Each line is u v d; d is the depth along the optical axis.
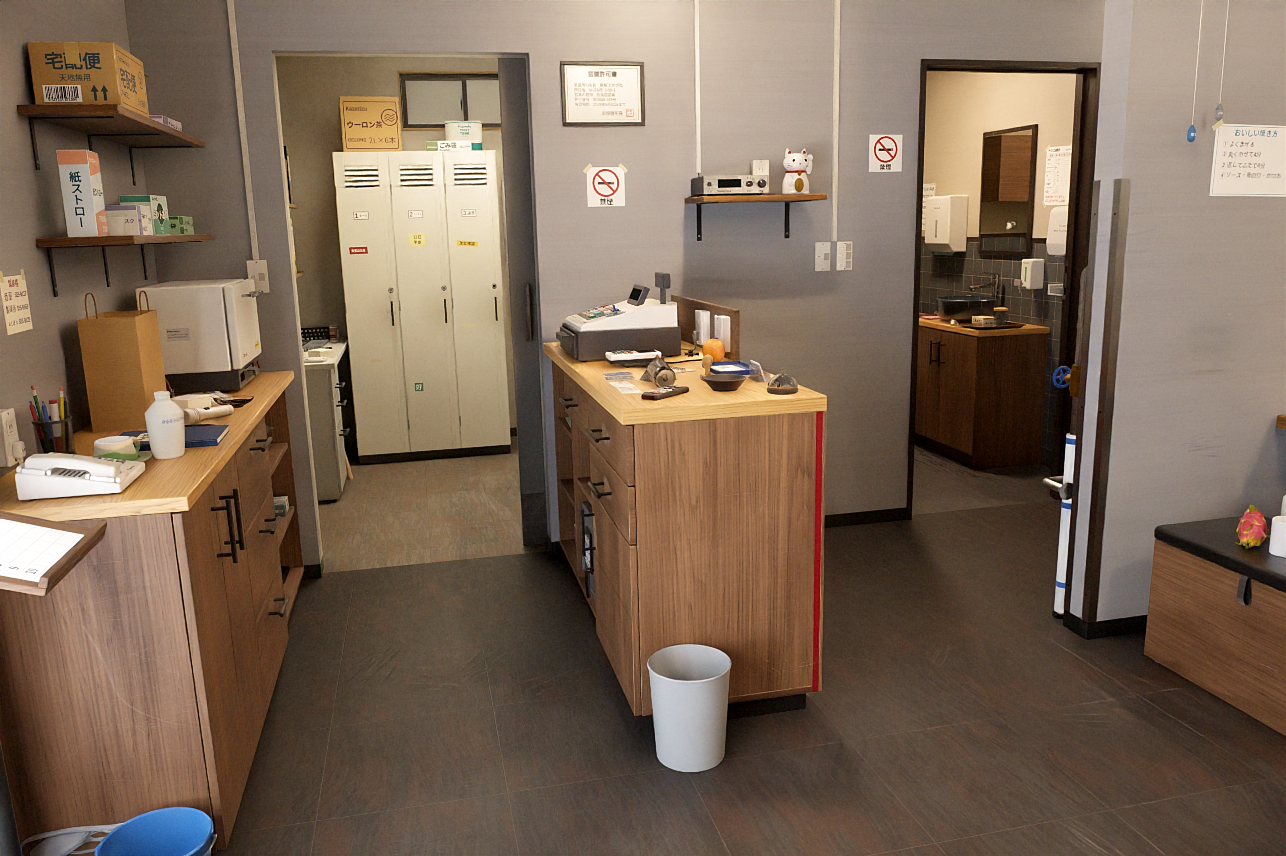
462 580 3.783
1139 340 2.926
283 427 3.621
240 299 3.155
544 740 2.586
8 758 1.911
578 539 3.531
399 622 3.391
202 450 2.295
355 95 5.744
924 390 5.649
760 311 4.042
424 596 3.627
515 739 2.595
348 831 2.209
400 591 3.683
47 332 2.415
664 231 3.883
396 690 2.888
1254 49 2.819
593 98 3.716
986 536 4.140
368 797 2.342
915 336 4.217
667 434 2.440
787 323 4.080
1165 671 2.874
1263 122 2.875
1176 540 2.807
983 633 3.177
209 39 3.378
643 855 2.101
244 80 3.430
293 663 3.086
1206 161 2.856
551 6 3.616
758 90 3.856
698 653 2.545
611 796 2.323
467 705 2.787
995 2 4.008
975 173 5.721
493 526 4.460
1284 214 2.957
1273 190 2.928
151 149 3.406
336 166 5.317
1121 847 2.078
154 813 1.960
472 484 5.202
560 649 3.143
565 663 3.041
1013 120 5.323
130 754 1.965
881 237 4.100
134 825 1.938
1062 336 4.525
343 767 2.477
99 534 1.524
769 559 2.575
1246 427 3.083
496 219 5.569
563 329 3.434
